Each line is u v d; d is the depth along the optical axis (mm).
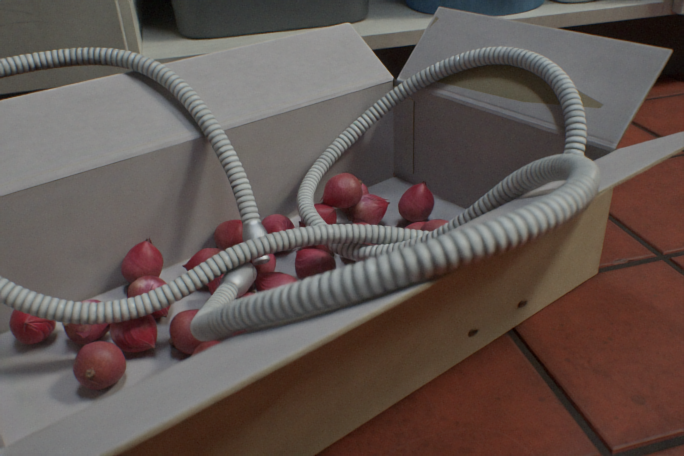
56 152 464
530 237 252
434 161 611
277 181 575
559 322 455
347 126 602
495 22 561
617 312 462
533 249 426
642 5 799
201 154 517
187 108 509
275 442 336
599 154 464
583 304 472
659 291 481
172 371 264
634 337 438
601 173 361
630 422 374
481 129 548
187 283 426
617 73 470
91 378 394
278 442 338
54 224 464
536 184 373
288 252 550
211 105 531
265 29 749
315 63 595
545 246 435
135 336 427
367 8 790
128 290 468
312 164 593
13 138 460
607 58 480
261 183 565
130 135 490
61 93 493
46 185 450
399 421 383
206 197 535
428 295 372
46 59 511
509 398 394
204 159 521
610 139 456
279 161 568
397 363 378
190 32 739
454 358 416
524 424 376
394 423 382
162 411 204
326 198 548
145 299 418
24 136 463
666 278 495
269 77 568
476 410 387
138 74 525
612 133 457
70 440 213
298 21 754
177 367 268
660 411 380
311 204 529
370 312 232
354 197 545
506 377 410
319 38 615
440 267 243
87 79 651
